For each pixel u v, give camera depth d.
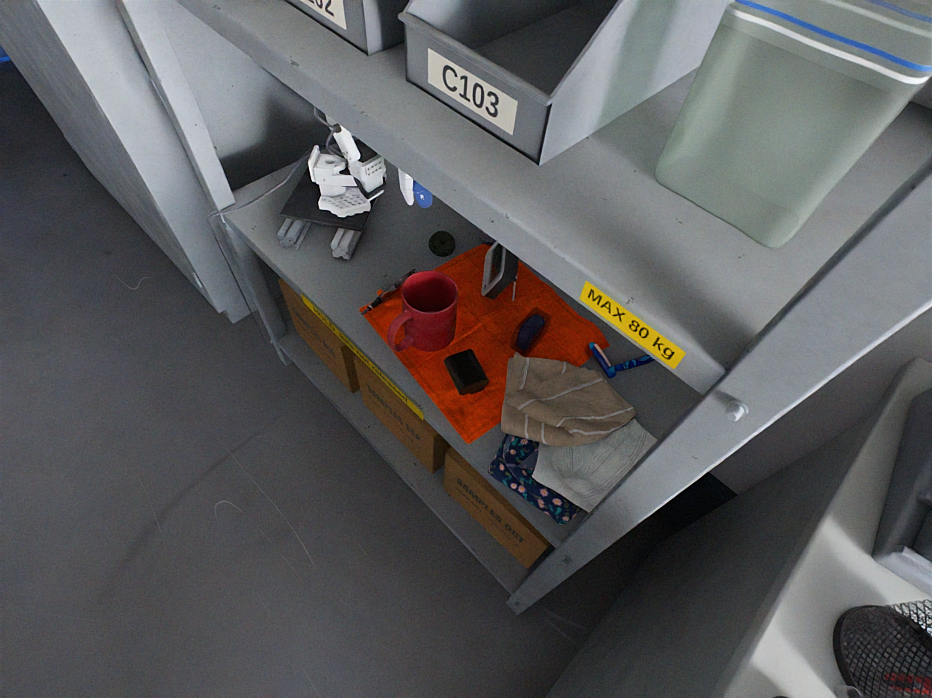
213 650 0.994
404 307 0.714
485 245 0.910
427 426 0.944
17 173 1.697
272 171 1.198
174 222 1.100
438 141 0.382
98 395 1.275
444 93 0.402
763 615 0.405
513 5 0.459
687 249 0.335
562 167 0.375
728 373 0.279
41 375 1.295
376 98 0.409
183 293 1.471
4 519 1.102
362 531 1.137
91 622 1.008
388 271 0.861
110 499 1.138
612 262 0.324
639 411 0.744
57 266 1.493
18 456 1.178
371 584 1.078
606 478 0.654
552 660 1.023
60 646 0.984
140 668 0.972
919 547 0.403
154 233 1.366
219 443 1.227
